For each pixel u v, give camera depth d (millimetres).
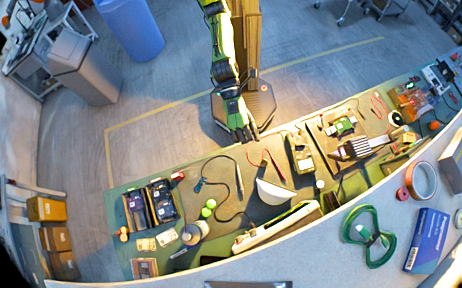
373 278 240
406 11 2441
